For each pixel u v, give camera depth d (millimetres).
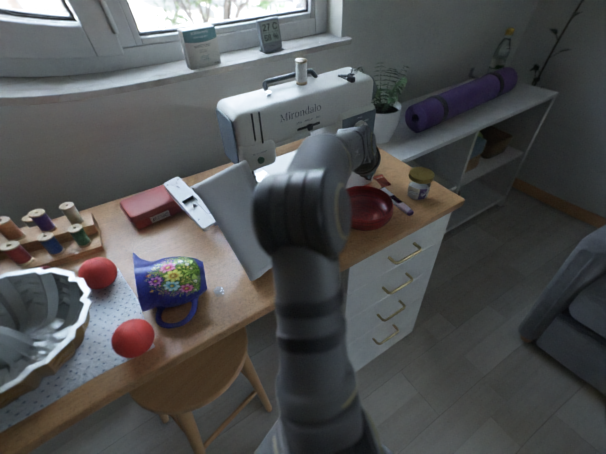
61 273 694
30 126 957
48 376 644
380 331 1254
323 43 1263
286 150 1203
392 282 1077
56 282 707
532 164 2144
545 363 1435
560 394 1356
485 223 2036
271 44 1185
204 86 1130
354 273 908
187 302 721
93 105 996
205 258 840
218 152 1287
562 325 1277
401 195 1016
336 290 355
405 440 1231
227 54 1178
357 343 1192
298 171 346
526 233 1974
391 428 1257
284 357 344
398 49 1505
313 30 1330
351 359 1243
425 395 1338
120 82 994
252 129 756
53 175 1039
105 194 1145
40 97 911
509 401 1328
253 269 761
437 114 1405
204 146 1243
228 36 1172
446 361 1434
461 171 1636
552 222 2039
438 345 1484
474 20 1674
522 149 1907
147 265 700
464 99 1477
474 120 1524
